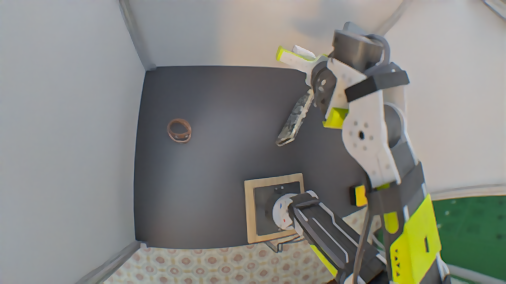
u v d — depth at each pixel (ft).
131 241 1.115
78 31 0.687
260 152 1.684
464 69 0.436
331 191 1.554
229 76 2.020
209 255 3.303
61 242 0.390
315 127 1.858
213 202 1.445
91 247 0.591
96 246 0.640
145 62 1.799
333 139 1.815
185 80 1.941
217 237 1.307
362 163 0.468
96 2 0.798
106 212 0.877
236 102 1.888
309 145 1.760
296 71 2.169
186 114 1.775
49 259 0.269
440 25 0.596
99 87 0.968
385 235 0.289
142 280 2.712
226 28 1.540
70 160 0.639
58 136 0.572
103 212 0.842
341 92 0.591
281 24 1.500
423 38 0.846
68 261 0.368
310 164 1.670
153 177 1.480
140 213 1.320
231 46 1.775
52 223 0.389
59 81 0.586
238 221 1.387
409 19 0.965
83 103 0.794
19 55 0.320
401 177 0.322
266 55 1.932
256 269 3.185
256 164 1.631
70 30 0.618
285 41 1.717
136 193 1.394
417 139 1.006
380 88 0.384
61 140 0.591
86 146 0.799
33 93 0.420
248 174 1.583
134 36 1.433
